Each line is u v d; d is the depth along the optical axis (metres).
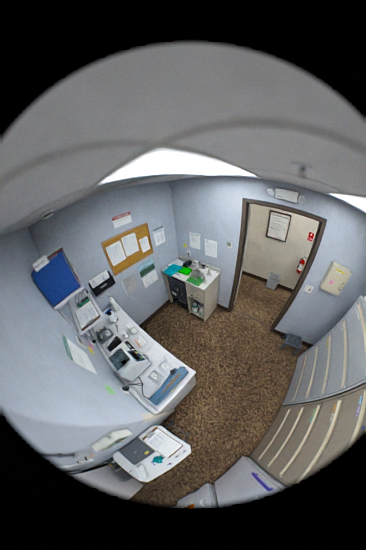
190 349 2.021
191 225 2.032
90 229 1.170
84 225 1.095
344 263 0.840
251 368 1.630
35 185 0.106
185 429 0.964
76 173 0.200
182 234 2.256
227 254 1.915
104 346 1.194
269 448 0.389
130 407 0.515
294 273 2.532
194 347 2.047
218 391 1.419
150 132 0.130
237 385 1.452
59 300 0.640
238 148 0.234
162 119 0.095
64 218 0.876
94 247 1.286
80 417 0.151
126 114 0.063
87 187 0.462
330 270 0.957
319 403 0.434
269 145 0.167
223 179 1.328
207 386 1.501
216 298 2.490
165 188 1.767
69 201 0.638
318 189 0.590
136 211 1.567
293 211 1.038
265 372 1.523
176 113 0.083
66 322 0.725
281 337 1.948
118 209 1.355
